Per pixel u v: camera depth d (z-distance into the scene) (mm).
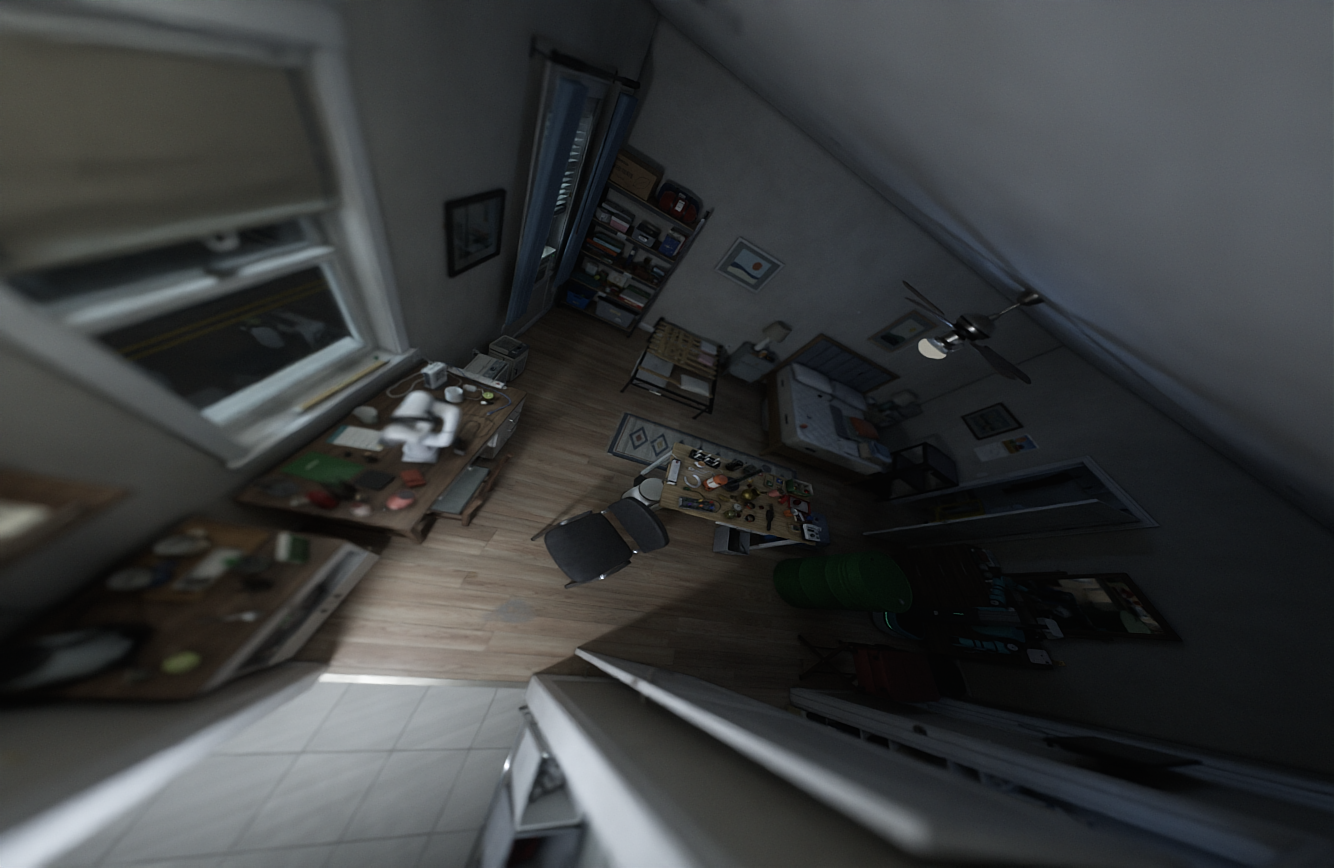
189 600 996
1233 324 516
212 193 740
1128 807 1196
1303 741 1951
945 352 2129
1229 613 2337
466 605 1900
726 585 2771
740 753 1099
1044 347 4152
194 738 772
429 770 1488
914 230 3152
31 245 576
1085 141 368
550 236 2867
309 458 1388
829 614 3095
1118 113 301
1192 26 202
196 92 634
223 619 1011
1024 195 634
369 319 1473
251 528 1161
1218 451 2703
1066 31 263
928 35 392
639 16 1961
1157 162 322
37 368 641
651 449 3305
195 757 829
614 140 2276
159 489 983
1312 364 460
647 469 2921
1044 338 4038
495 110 1343
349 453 1462
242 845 1196
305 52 731
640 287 4037
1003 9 286
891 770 838
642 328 4599
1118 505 4109
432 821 1412
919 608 3067
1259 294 400
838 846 673
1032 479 4954
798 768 664
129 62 553
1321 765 1884
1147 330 892
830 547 3675
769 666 2520
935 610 2952
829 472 4623
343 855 1273
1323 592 2117
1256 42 188
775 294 3917
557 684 1719
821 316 4115
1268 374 597
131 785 648
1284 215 277
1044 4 256
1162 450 2985
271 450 1269
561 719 1246
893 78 568
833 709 2160
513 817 1268
